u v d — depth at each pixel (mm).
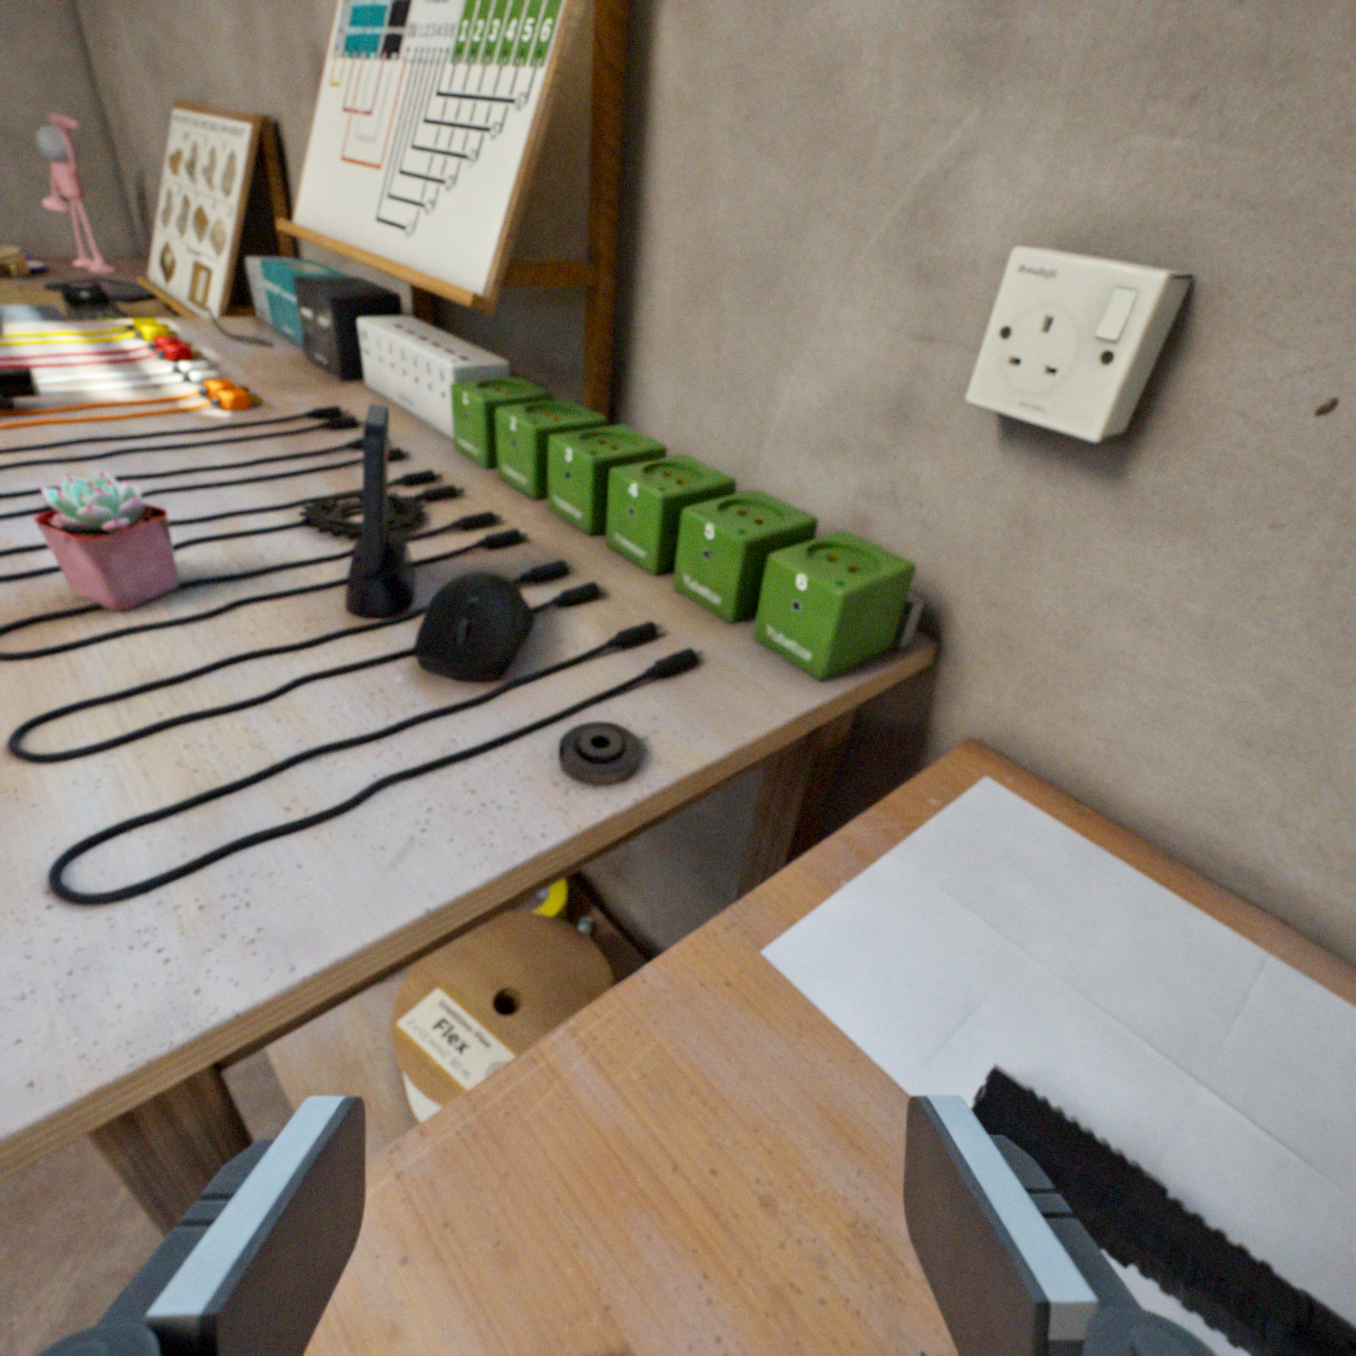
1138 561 466
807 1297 285
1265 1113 363
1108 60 399
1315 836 443
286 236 1247
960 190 474
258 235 1390
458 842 369
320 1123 100
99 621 485
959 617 570
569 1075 342
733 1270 289
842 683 520
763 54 542
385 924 327
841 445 599
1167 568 455
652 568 614
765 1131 332
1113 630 490
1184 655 464
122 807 364
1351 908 441
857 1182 319
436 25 674
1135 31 387
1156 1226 287
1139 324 391
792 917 428
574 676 492
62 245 1980
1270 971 433
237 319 1167
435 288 647
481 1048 850
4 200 1873
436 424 848
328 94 810
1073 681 521
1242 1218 324
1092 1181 298
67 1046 272
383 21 735
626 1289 281
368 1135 875
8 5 1728
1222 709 458
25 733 397
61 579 520
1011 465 505
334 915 328
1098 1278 83
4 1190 960
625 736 434
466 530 651
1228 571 433
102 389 839
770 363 625
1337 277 362
